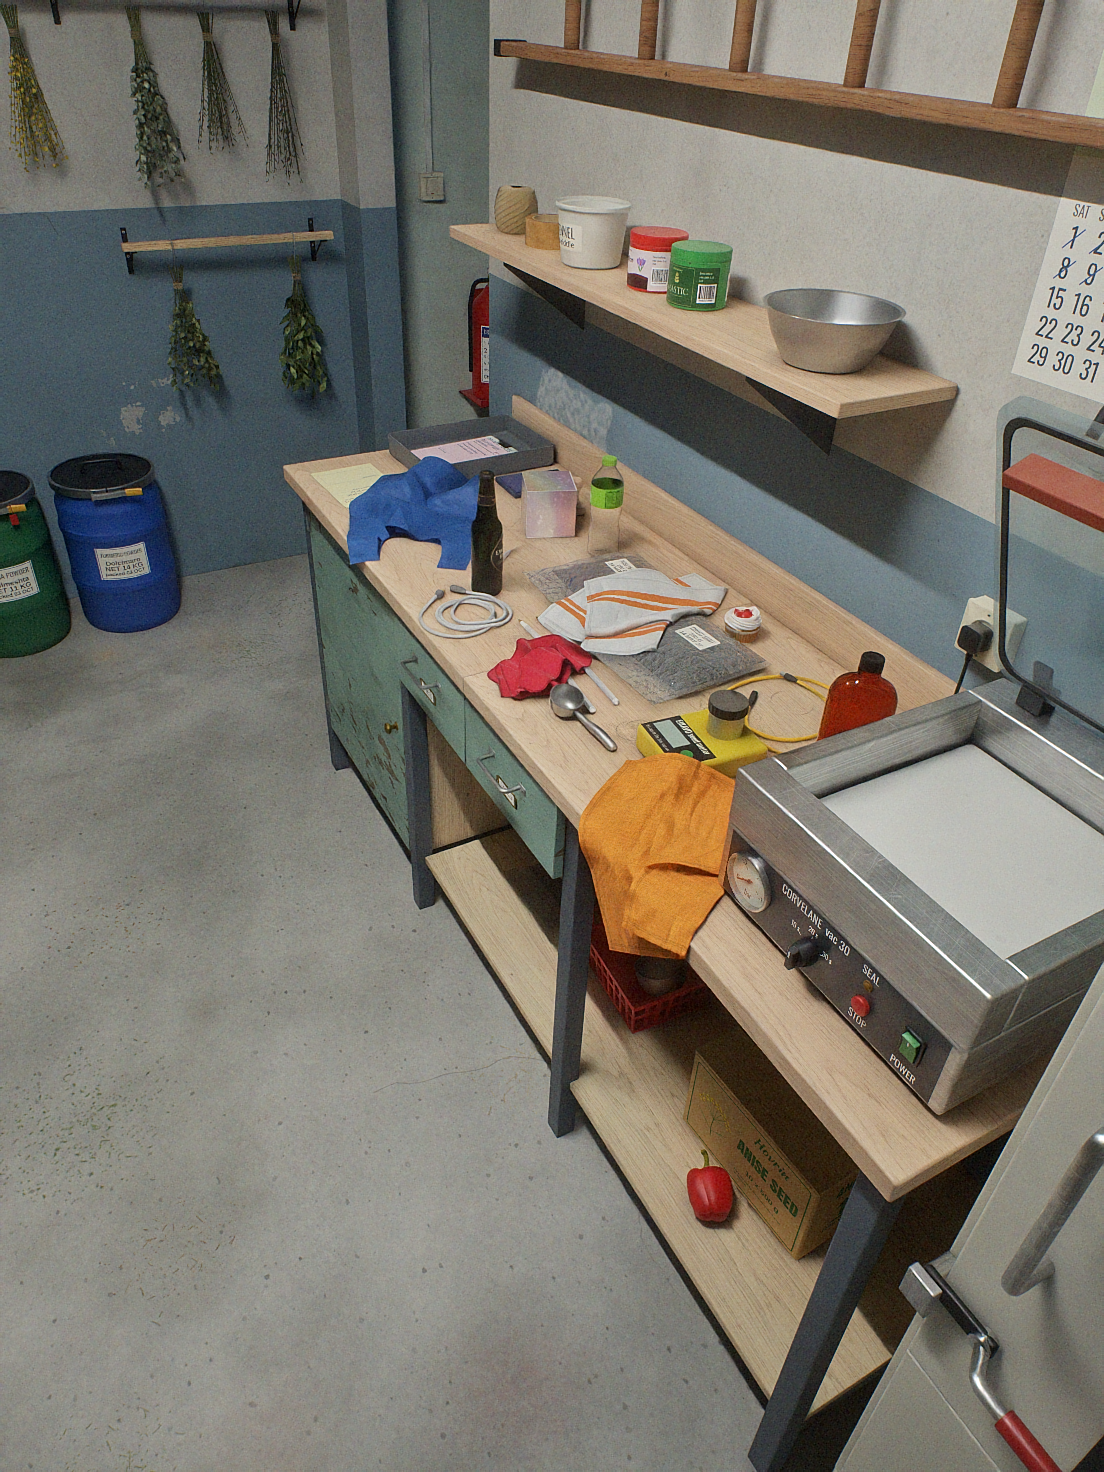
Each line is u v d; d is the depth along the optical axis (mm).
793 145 1575
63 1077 2045
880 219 1467
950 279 1391
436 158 3394
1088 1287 778
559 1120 1944
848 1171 1551
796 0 1497
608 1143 1793
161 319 3251
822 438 1644
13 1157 1904
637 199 1951
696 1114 1781
